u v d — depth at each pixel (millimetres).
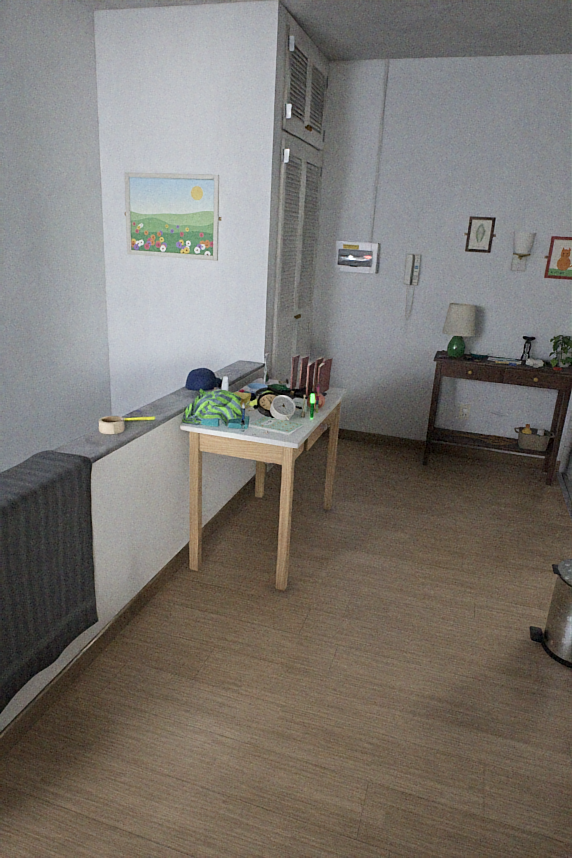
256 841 1589
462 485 3990
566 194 3809
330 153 4174
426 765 1848
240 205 3373
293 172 3576
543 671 2285
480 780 1807
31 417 3307
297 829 1627
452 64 3793
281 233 3514
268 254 3413
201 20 3148
